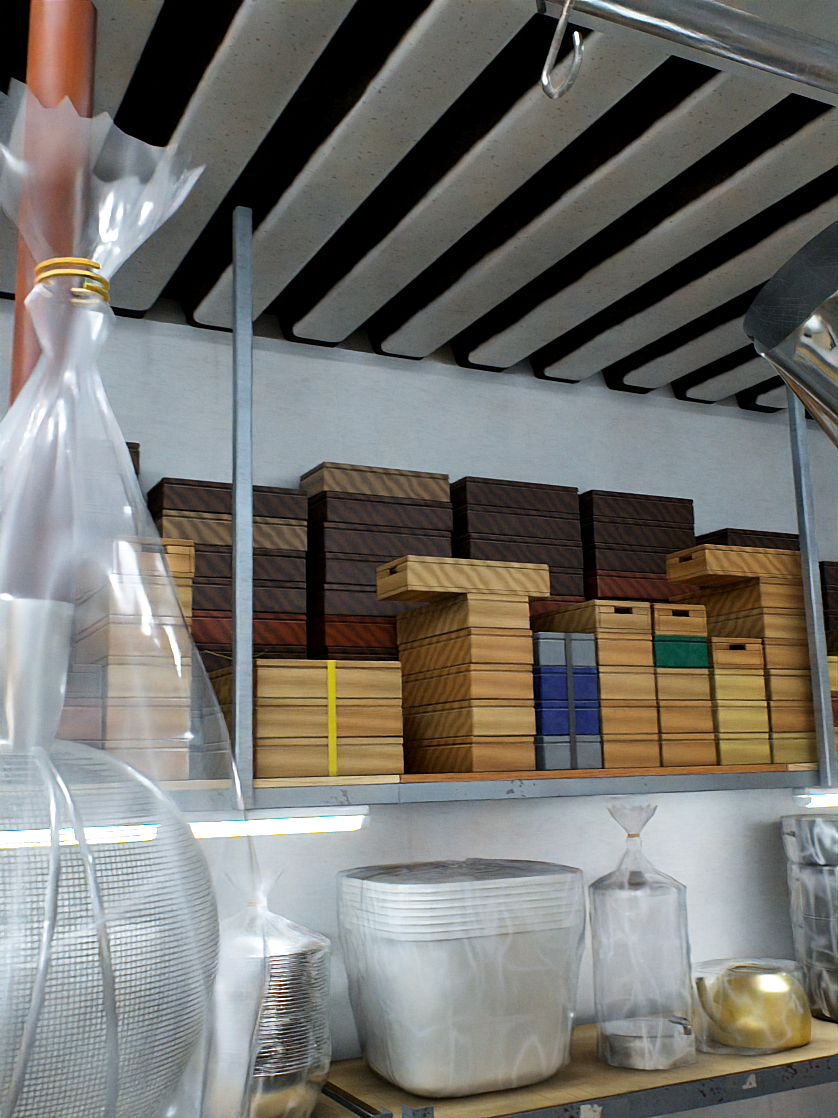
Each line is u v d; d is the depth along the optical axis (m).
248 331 1.705
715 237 1.888
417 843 2.227
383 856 2.191
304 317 2.188
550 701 1.873
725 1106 2.439
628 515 2.417
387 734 1.733
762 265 1.999
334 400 2.313
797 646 2.150
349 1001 2.113
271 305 2.238
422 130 1.550
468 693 1.827
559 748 1.864
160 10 1.370
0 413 2.015
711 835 2.545
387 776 1.711
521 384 2.526
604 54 1.395
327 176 1.662
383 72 1.426
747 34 0.533
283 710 1.666
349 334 2.269
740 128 1.567
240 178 1.759
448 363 2.450
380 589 1.898
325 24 1.325
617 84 1.457
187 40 1.427
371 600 2.113
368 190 1.705
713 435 2.751
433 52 1.382
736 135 1.676
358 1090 1.866
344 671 1.719
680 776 1.954
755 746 2.061
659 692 1.990
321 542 2.101
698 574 2.106
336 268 2.034
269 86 1.441
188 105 1.491
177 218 1.775
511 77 1.507
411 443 2.375
